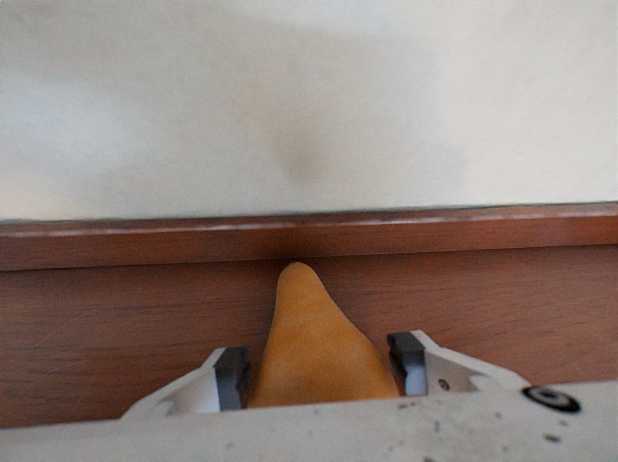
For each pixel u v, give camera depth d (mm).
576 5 94
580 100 125
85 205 158
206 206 166
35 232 152
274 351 93
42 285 173
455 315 160
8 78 101
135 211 165
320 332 93
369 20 94
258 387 85
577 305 166
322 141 133
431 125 130
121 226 156
